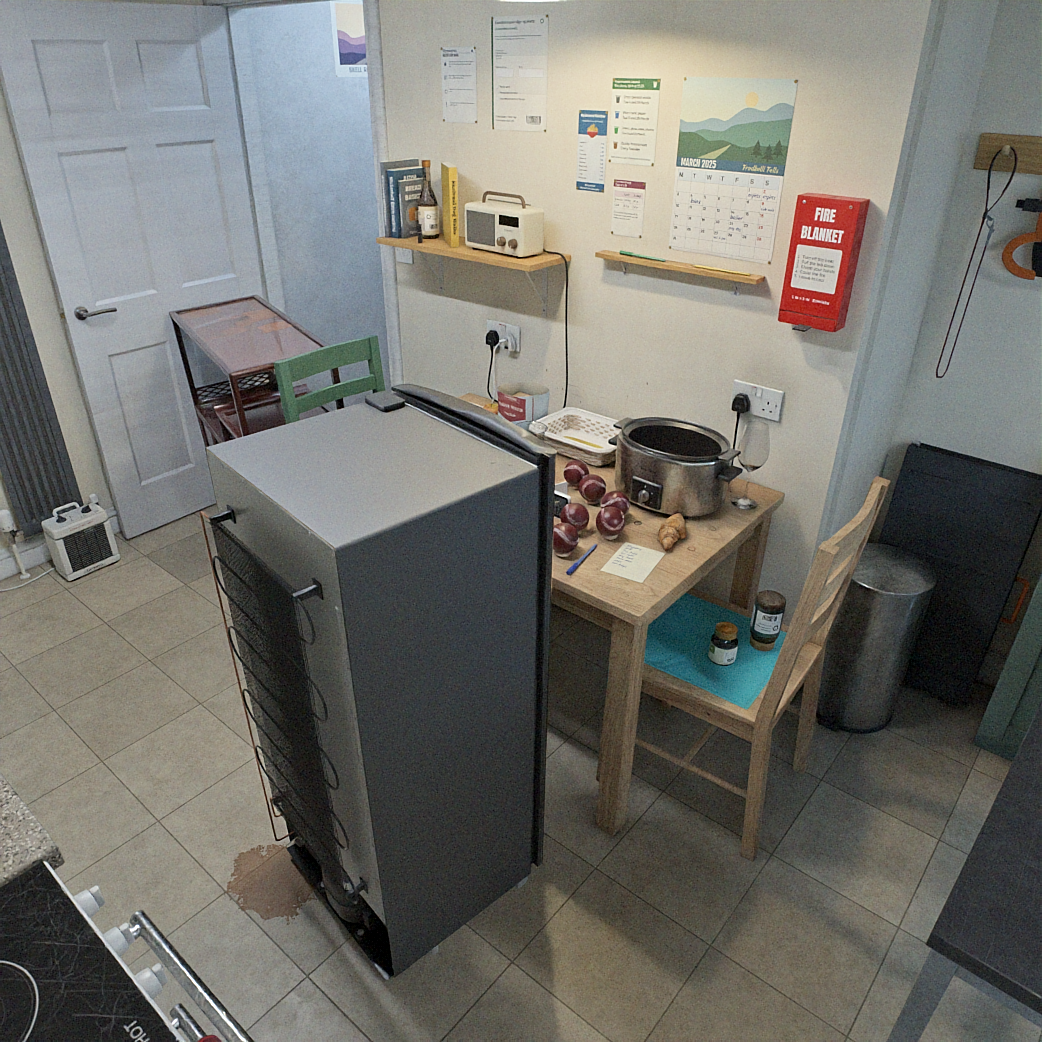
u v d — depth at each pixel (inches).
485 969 70.62
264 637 62.74
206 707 99.64
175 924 74.07
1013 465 91.87
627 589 70.62
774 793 87.99
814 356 79.81
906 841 82.27
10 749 93.05
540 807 73.64
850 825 84.13
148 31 110.16
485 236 93.67
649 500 81.25
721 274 80.81
